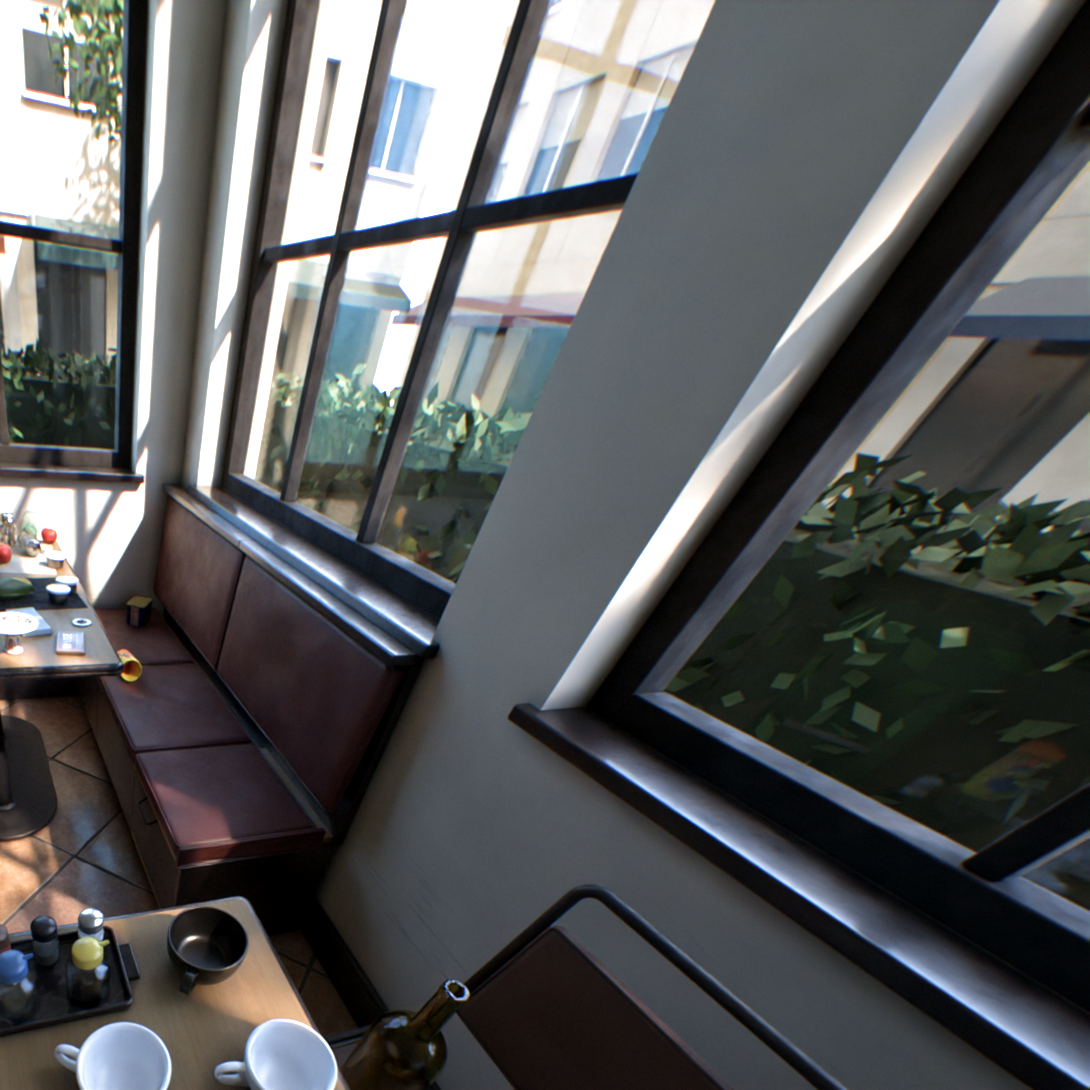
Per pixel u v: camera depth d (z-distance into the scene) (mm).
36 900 1761
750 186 593
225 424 1982
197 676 2051
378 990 1440
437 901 1190
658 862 769
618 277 718
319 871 1561
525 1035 785
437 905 1191
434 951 1220
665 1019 789
